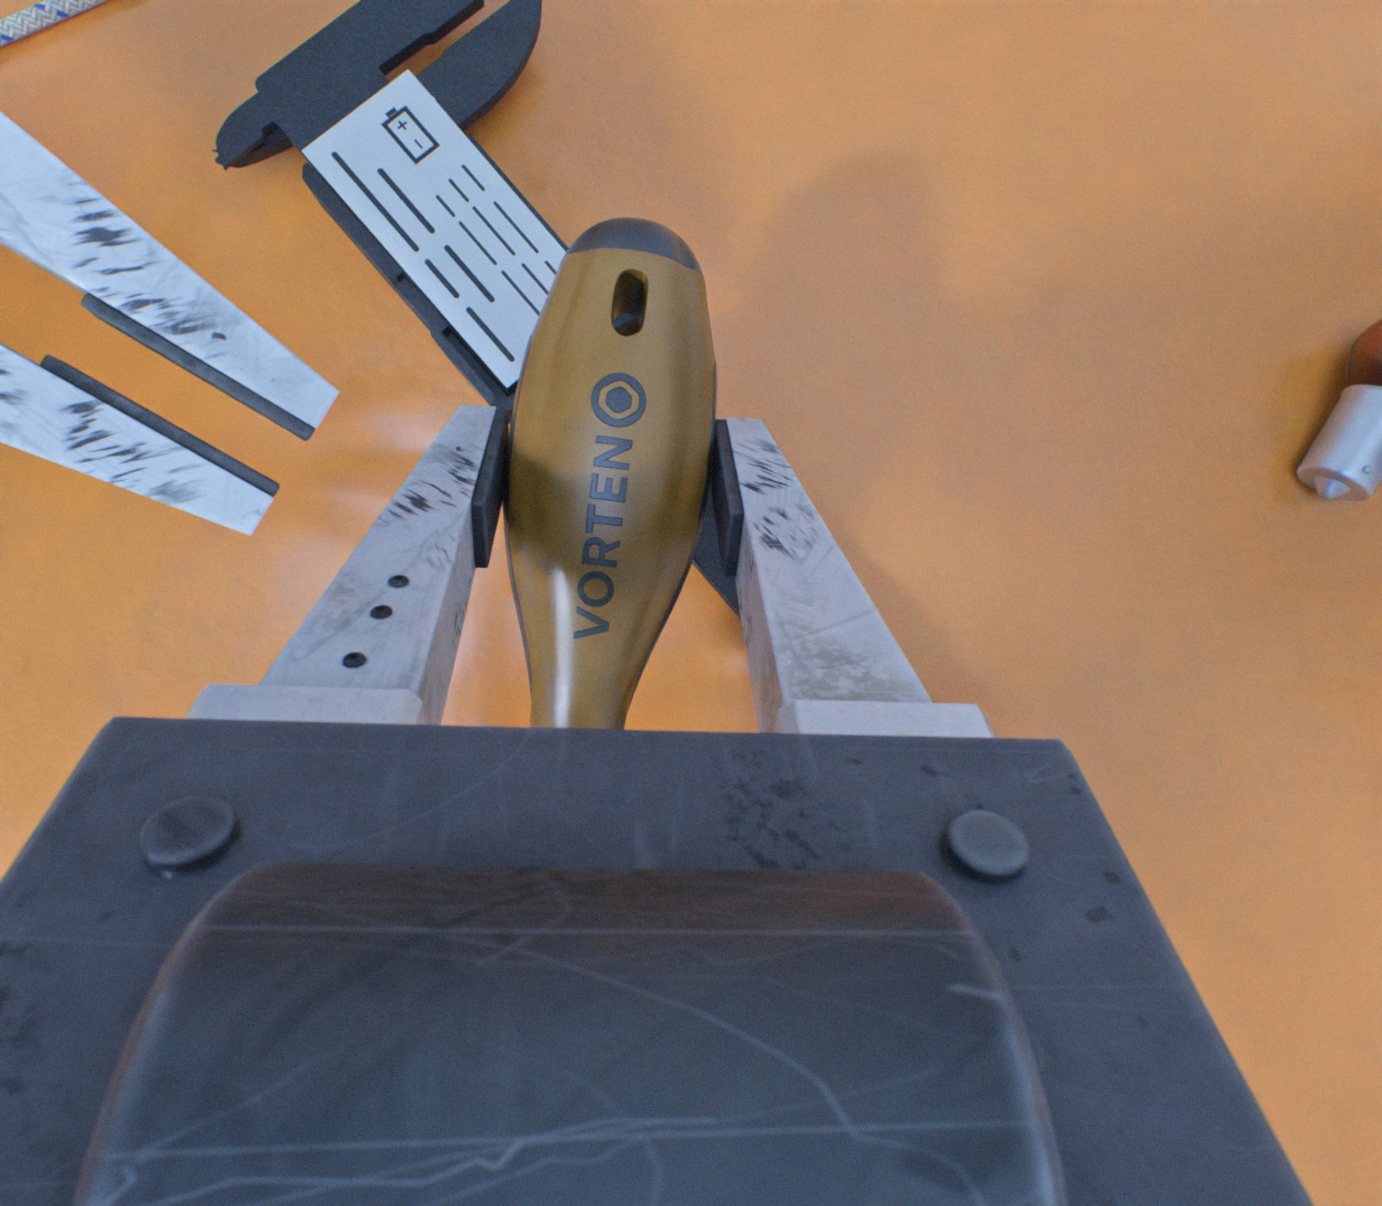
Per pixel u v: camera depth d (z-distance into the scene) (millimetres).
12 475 192
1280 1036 216
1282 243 226
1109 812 214
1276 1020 217
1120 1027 60
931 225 216
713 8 213
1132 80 223
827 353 212
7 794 189
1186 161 224
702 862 68
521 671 201
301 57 188
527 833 69
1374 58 231
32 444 120
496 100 195
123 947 59
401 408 201
